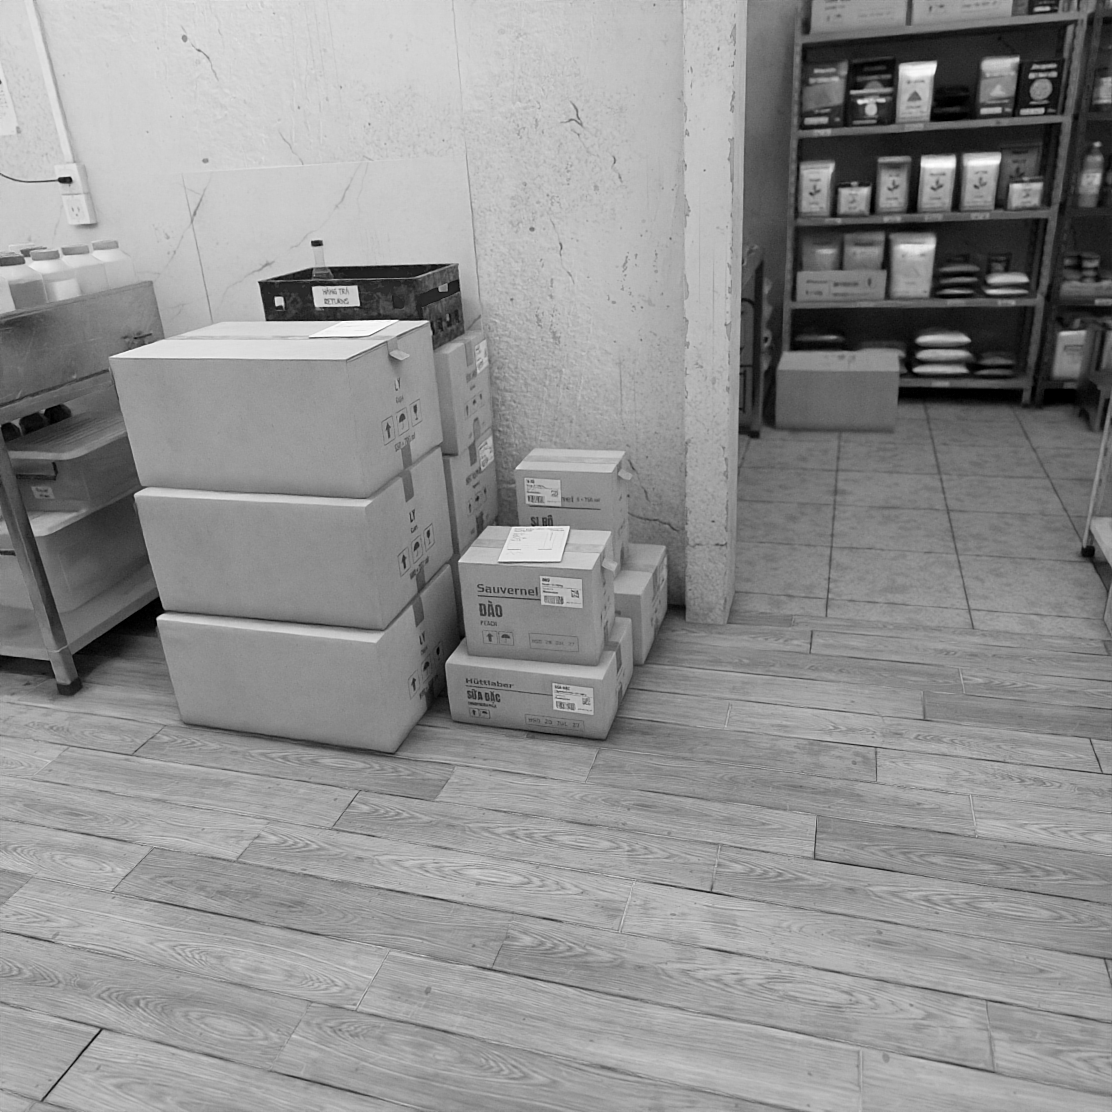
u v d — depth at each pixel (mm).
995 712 2247
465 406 2530
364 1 2398
